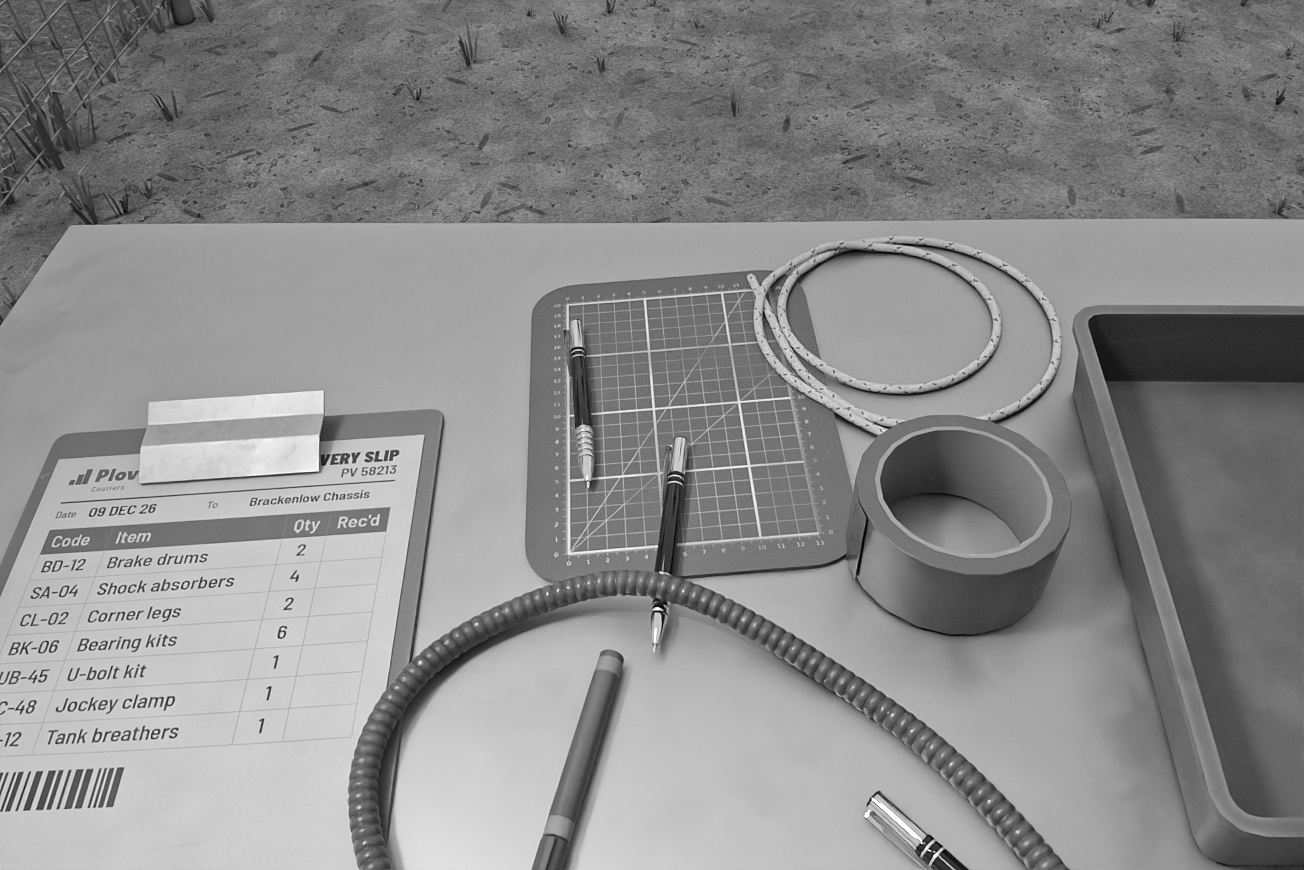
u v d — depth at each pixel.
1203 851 0.445
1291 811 0.455
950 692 0.504
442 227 0.771
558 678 0.518
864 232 0.744
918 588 0.506
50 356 0.696
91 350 0.698
